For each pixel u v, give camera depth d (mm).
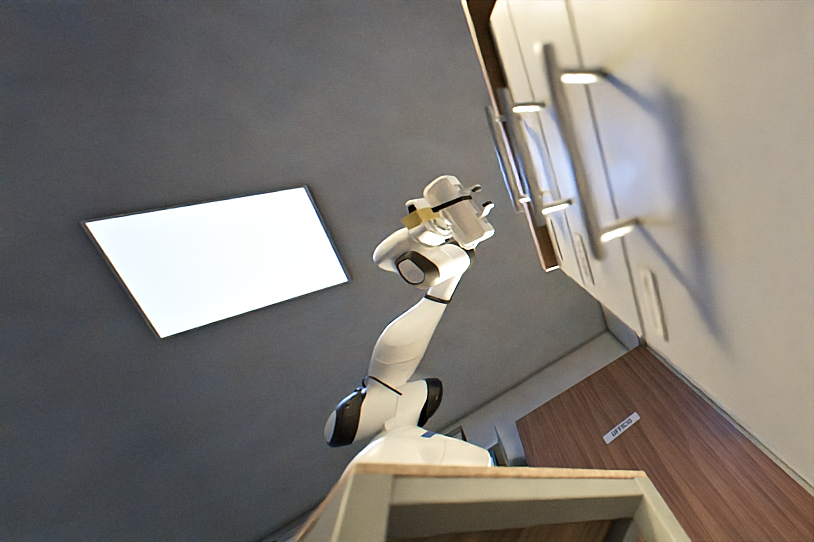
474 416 2154
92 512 1297
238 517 1548
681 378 1982
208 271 1429
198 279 1413
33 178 1178
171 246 1363
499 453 1625
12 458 1185
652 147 211
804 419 170
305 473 1688
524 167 350
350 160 1726
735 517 1205
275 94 1541
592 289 423
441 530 334
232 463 1525
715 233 185
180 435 1424
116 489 1329
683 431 1577
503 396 2290
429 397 830
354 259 1761
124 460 1337
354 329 1778
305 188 1607
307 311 1656
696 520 1208
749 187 154
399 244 772
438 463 601
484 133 2140
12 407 1179
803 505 1221
